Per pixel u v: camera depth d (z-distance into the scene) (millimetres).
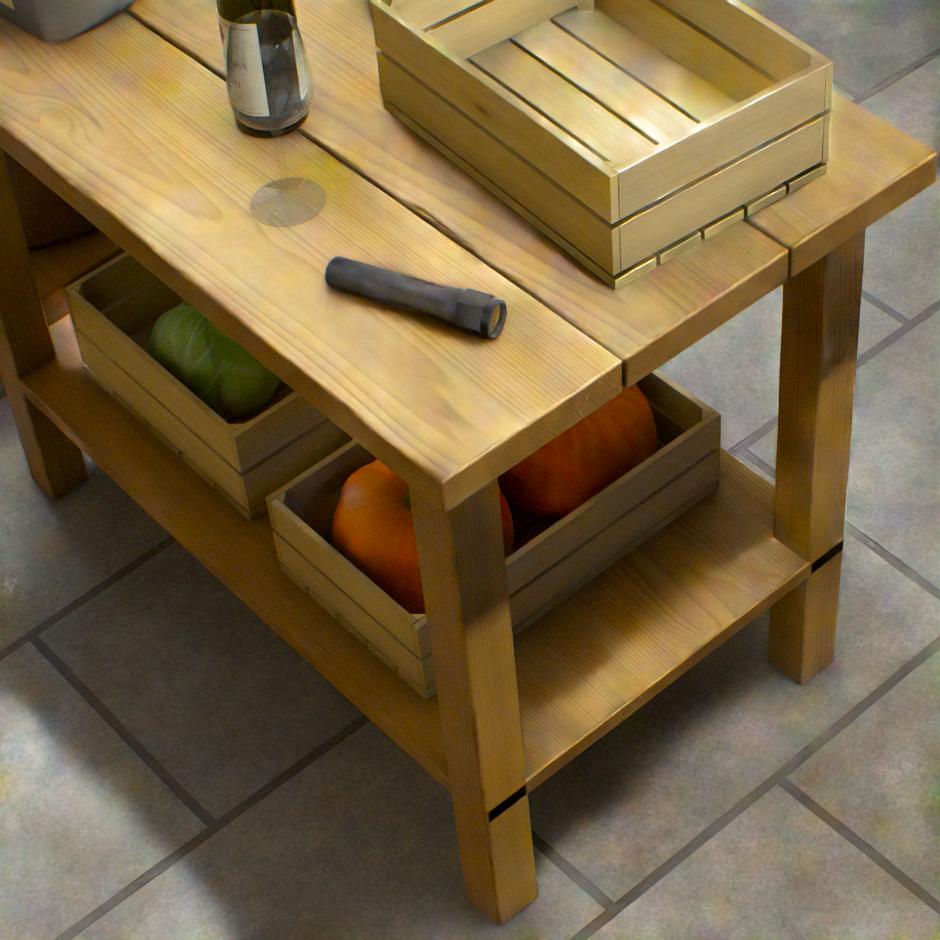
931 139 3326
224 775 2566
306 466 2538
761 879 2466
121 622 2720
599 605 2436
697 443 2455
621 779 2558
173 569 2776
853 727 2602
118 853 2494
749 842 2499
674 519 2516
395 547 2314
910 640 2687
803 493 2400
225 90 2155
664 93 2114
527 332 1911
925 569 2760
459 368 1883
